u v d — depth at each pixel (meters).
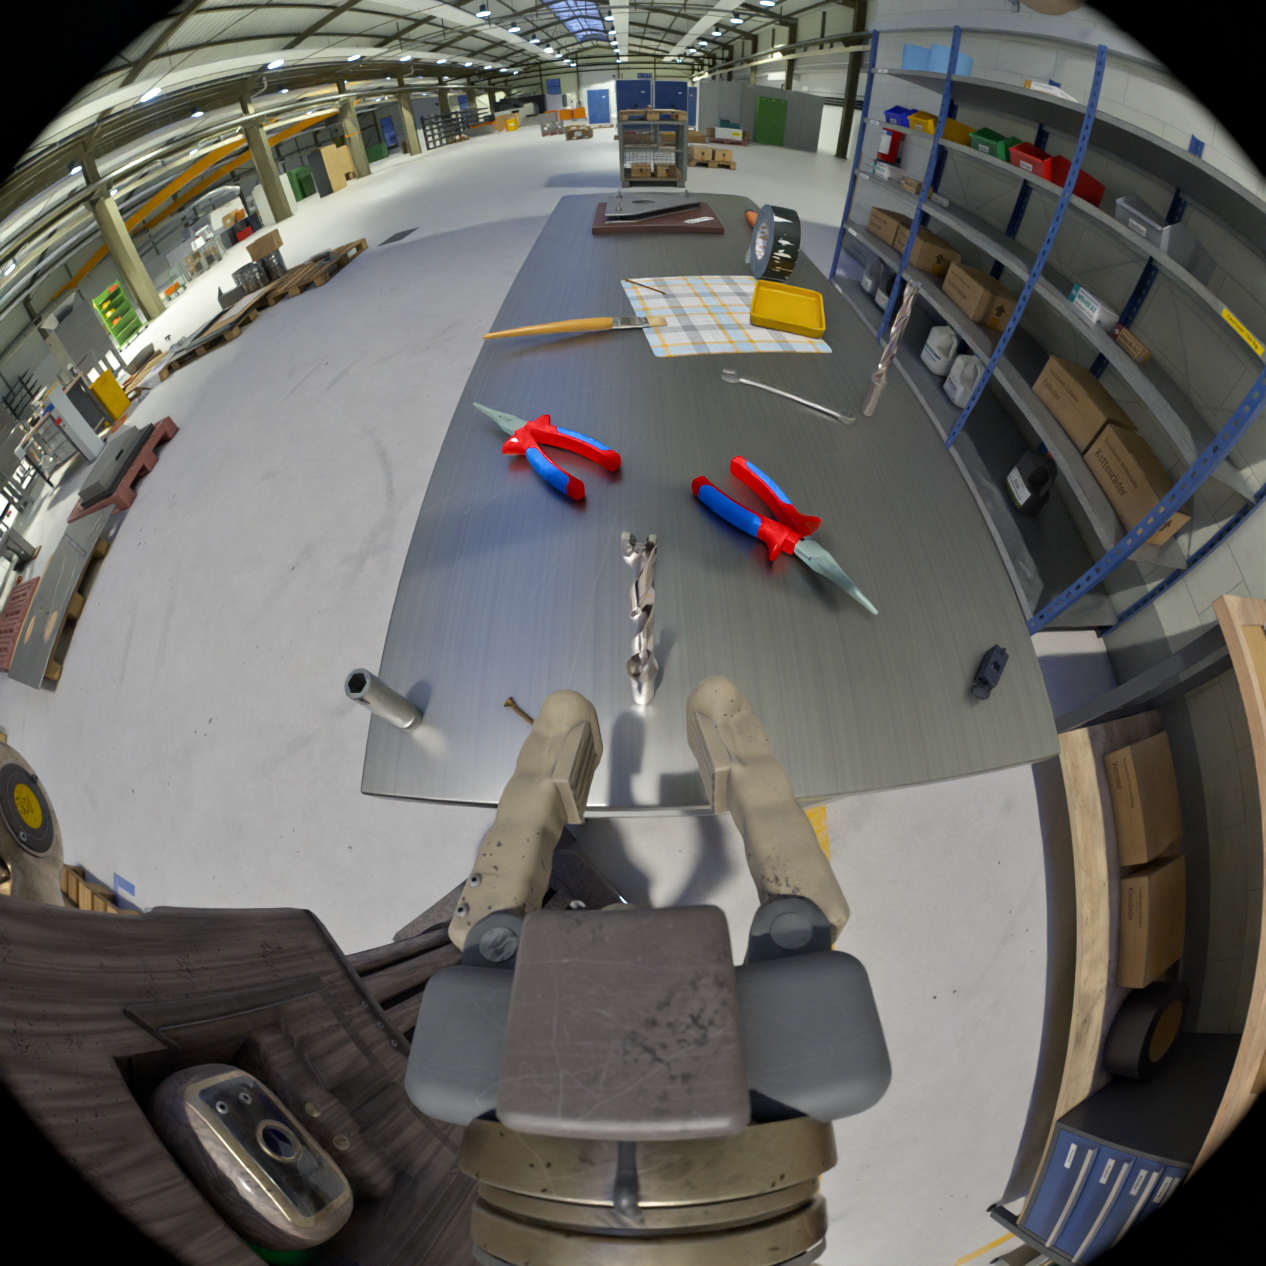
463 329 2.254
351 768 1.184
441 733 0.325
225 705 1.266
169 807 1.080
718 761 0.133
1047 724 0.310
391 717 0.295
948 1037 0.781
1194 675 0.771
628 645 0.354
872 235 1.884
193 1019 0.106
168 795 1.100
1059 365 0.983
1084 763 0.911
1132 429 0.862
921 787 1.127
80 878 0.779
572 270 0.686
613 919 0.061
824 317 0.557
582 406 0.484
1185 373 0.629
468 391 0.510
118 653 1.371
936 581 0.375
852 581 0.376
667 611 0.366
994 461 1.557
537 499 0.422
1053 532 1.390
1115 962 0.618
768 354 0.535
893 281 1.988
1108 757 0.884
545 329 0.541
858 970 0.064
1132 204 0.352
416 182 6.633
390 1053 0.224
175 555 1.612
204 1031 0.106
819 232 3.256
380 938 0.971
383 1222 0.075
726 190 4.084
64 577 1.455
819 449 0.449
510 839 0.116
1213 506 0.664
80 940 0.072
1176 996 0.377
